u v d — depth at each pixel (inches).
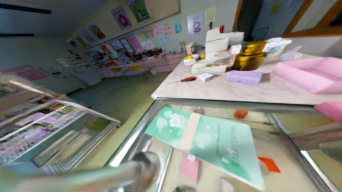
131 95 80.49
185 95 11.49
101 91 110.47
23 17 67.01
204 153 5.15
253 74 10.28
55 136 53.86
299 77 8.33
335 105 5.47
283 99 7.60
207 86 12.20
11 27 75.32
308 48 37.63
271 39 14.66
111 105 72.39
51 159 28.71
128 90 92.89
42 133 25.72
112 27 90.52
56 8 66.50
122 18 80.76
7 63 90.45
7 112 46.93
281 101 7.47
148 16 73.98
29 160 42.49
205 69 14.62
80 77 133.07
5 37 88.80
